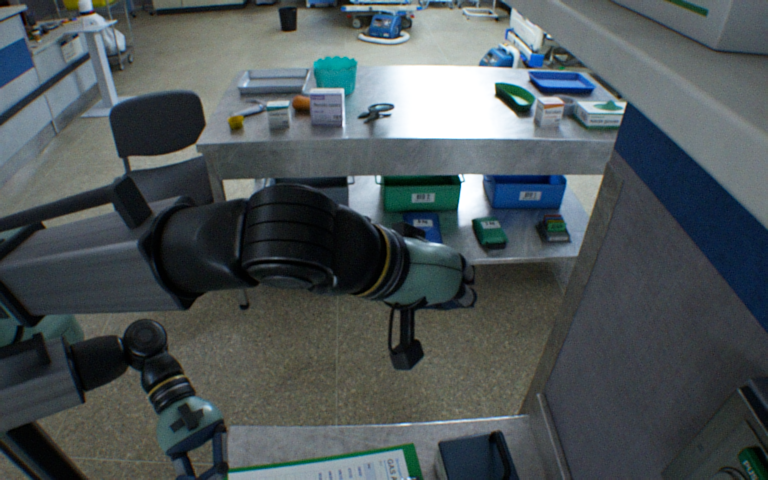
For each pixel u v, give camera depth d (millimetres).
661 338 475
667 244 466
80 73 4069
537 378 841
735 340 366
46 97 3561
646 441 493
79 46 4016
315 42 5695
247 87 2015
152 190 2181
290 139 1697
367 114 1857
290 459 776
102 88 4039
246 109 1850
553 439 733
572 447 687
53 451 1038
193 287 348
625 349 548
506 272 2458
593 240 631
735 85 135
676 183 448
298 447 794
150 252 337
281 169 1788
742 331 358
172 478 1559
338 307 2258
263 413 1795
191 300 370
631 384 531
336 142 1711
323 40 5765
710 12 166
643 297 512
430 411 1819
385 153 1771
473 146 1747
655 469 472
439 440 809
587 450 637
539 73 2253
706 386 400
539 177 2634
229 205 338
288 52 5375
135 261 343
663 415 465
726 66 151
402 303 404
